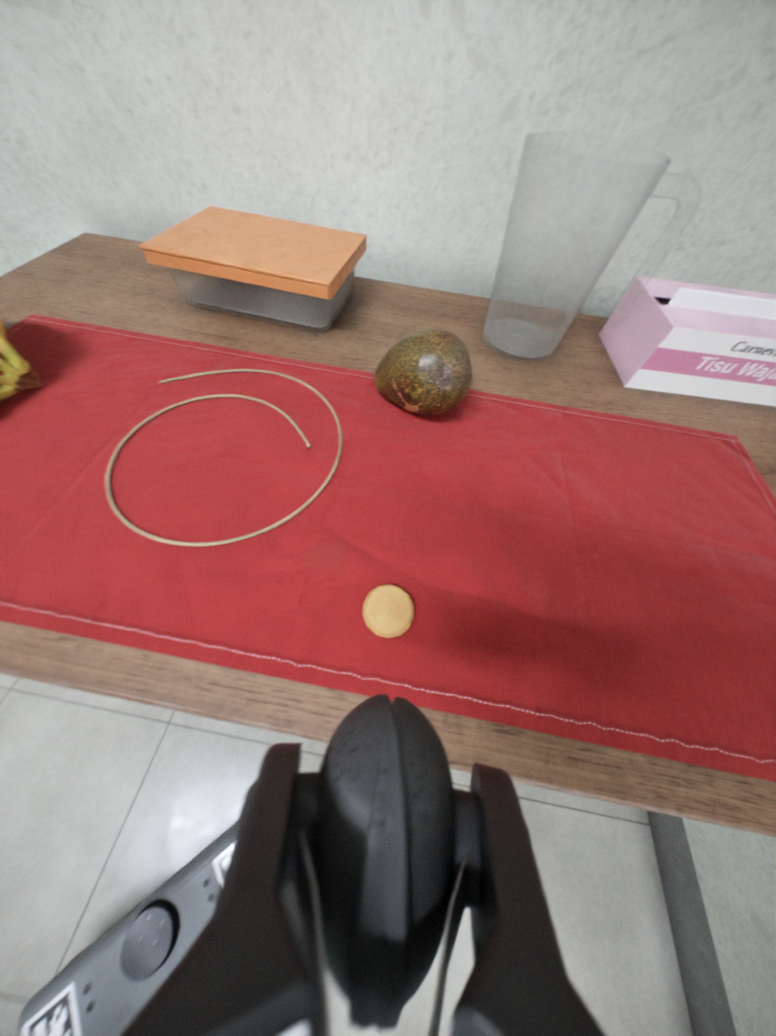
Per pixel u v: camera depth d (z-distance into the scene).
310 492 0.258
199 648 0.192
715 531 0.267
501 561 0.238
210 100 0.373
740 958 0.528
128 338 0.351
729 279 0.426
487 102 0.340
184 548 0.225
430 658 0.198
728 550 0.258
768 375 0.344
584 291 0.464
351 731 0.058
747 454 0.323
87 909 0.598
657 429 0.334
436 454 0.291
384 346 0.381
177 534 0.230
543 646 0.207
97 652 0.188
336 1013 0.557
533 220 0.411
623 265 0.432
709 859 0.597
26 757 0.707
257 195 0.437
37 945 0.572
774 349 0.322
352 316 0.412
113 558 0.218
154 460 0.264
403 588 0.221
